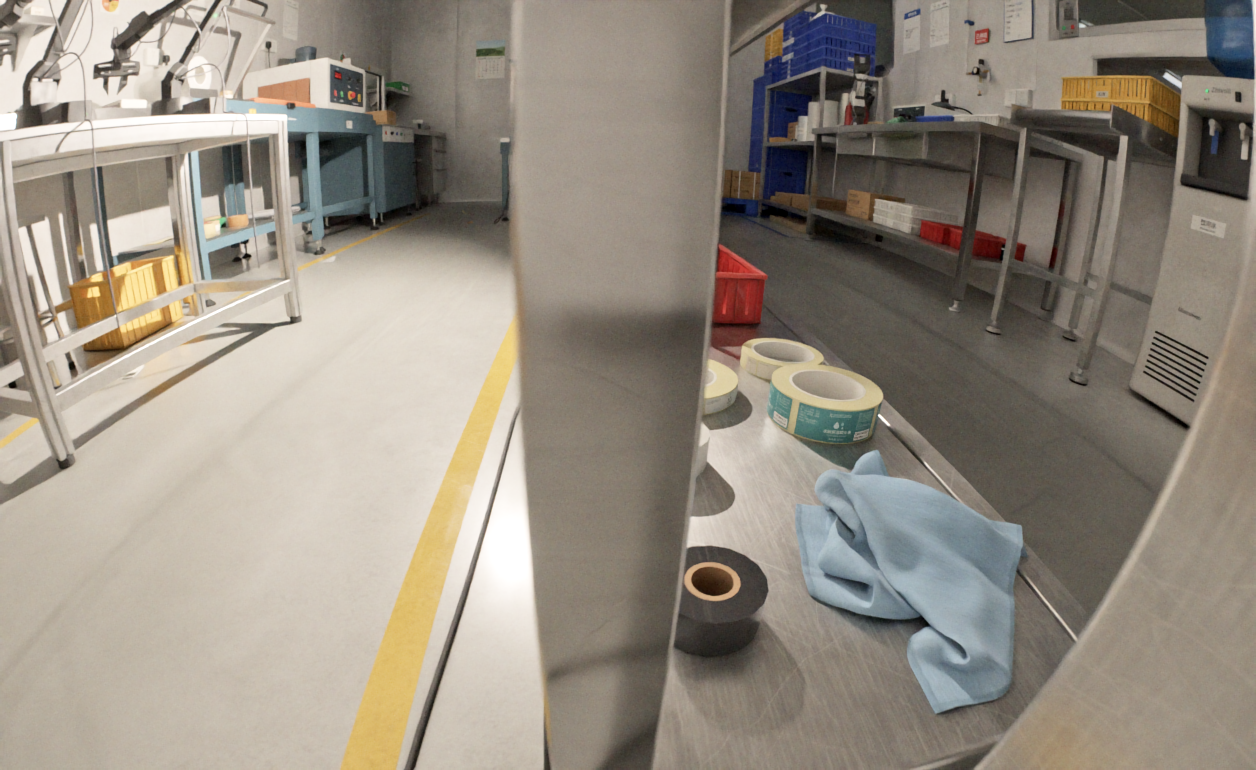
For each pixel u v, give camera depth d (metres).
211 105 0.998
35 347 0.595
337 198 3.523
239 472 0.745
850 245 3.383
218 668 0.417
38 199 1.201
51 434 0.639
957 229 2.045
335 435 0.877
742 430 0.528
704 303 0.101
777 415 0.535
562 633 0.136
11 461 0.658
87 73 1.283
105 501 0.619
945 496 0.353
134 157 1.082
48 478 0.638
